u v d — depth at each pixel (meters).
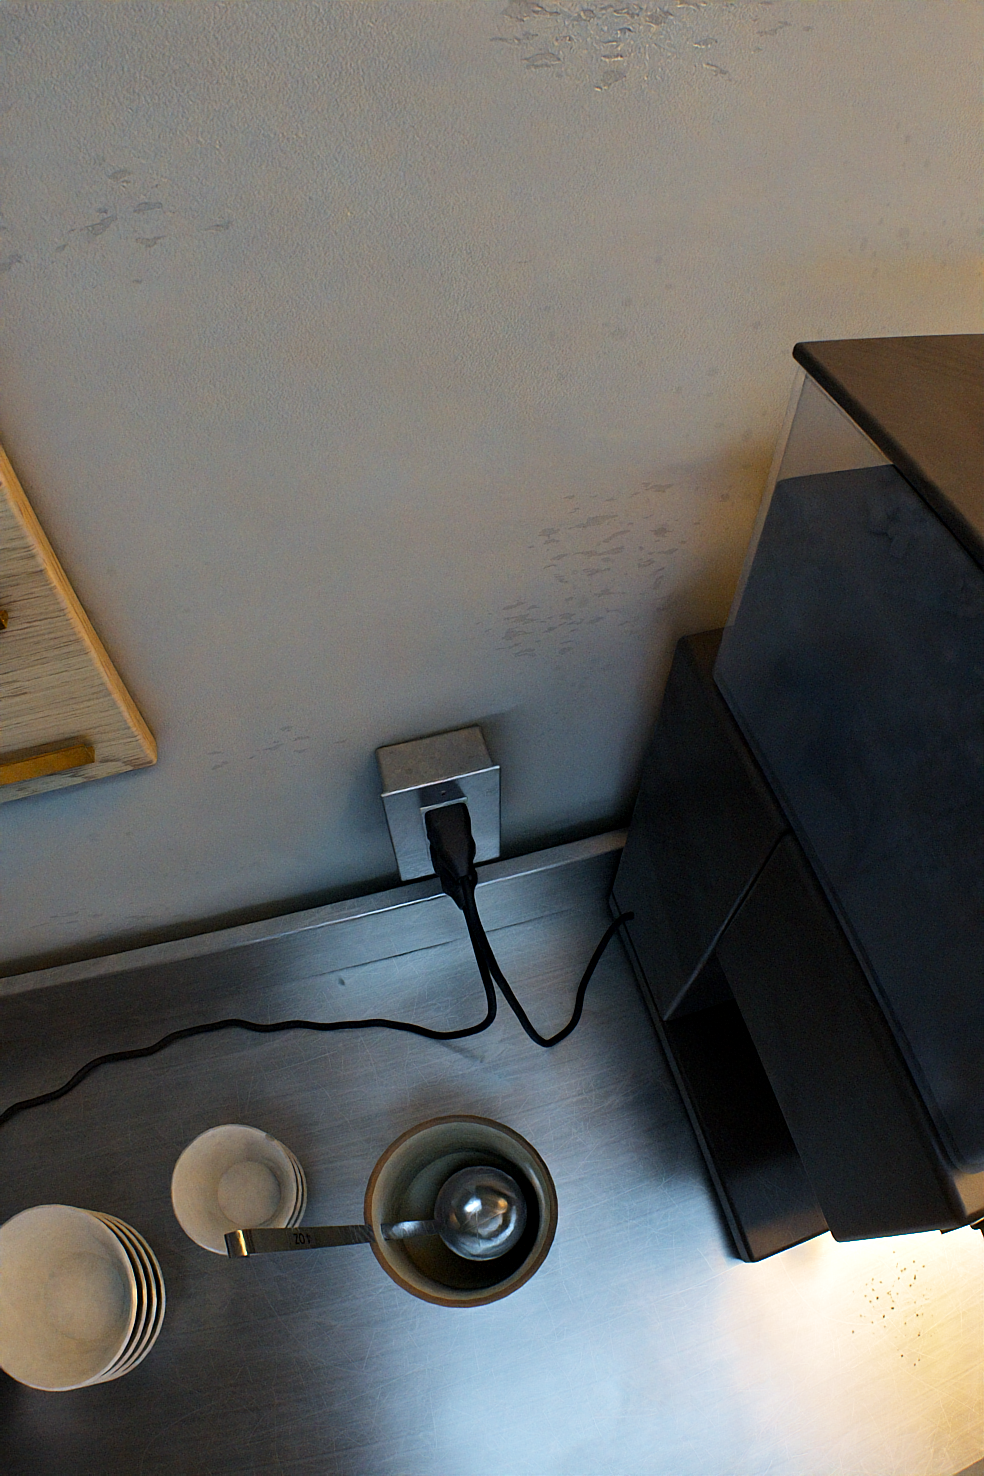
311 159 0.264
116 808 0.538
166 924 0.687
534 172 0.291
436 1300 0.481
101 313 0.286
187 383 0.322
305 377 0.338
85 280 0.273
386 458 0.385
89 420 0.320
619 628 0.540
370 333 0.330
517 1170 0.646
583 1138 0.688
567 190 0.300
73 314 0.282
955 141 0.311
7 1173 0.651
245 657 0.463
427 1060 0.730
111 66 0.216
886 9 0.256
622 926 0.771
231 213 0.272
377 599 0.458
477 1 0.232
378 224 0.292
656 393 0.396
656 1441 0.537
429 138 0.270
